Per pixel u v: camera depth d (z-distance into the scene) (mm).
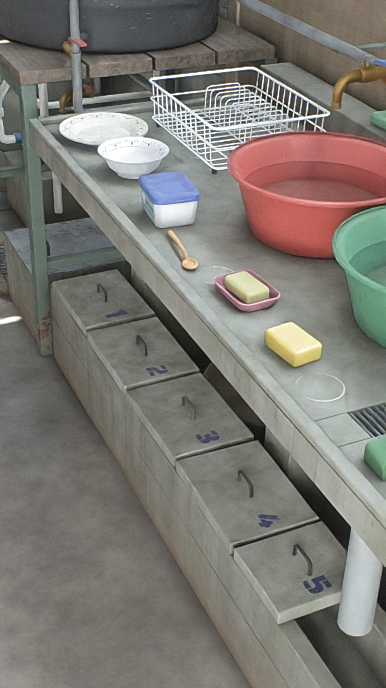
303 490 2281
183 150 2458
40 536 2400
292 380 1592
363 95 2564
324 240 1920
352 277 1649
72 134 2469
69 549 2365
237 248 1996
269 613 1858
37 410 2844
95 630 2154
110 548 2371
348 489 1369
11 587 2255
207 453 2214
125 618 2185
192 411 2312
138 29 2726
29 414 2827
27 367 3035
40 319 3018
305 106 2616
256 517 2037
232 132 2578
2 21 2837
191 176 2315
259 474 2156
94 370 2664
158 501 2368
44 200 3794
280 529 2010
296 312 1780
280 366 1626
